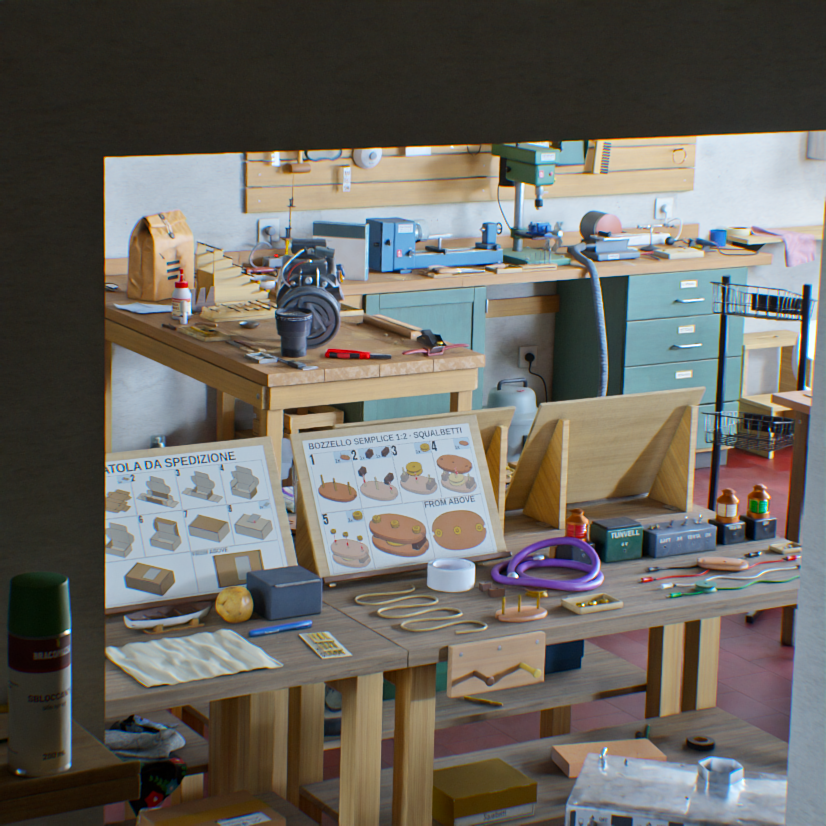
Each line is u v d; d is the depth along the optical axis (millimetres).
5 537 2123
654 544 5189
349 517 4962
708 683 5593
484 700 5582
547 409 5334
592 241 8982
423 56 2242
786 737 6396
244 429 8754
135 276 7857
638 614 4792
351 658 4462
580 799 3724
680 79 2403
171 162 8376
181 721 5569
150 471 4775
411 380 7010
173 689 4268
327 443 4987
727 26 2419
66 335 2112
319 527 4922
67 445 2135
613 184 9364
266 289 7865
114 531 4701
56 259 2092
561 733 6168
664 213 9538
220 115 2145
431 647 4543
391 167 8822
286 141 2185
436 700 5597
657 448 5621
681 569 5115
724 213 9707
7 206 2058
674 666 5715
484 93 2285
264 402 6788
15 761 1981
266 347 7119
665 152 9463
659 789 3775
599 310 8746
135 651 4459
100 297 2121
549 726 6160
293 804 5083
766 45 2450
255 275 8249
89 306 2118
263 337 7274
